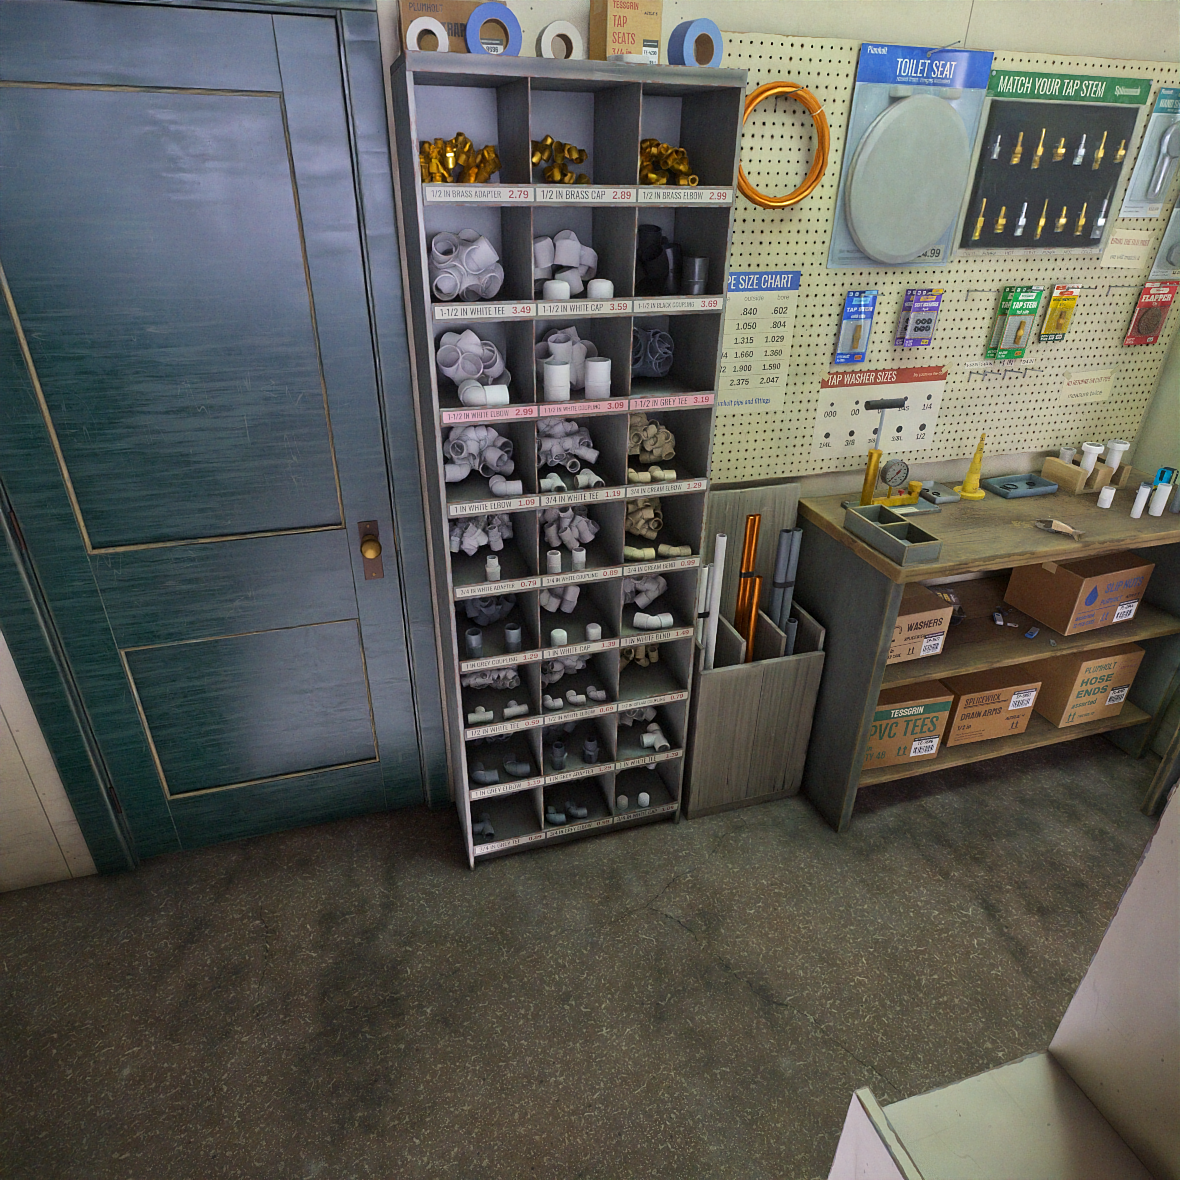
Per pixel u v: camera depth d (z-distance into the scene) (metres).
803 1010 1.899
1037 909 2.172
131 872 2.234
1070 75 1.982
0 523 1.724
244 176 1.598
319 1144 1.623
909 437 2.356
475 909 2.142
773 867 2.287
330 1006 1.889
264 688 2.138
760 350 2.078
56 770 2.048
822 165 1.853
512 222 1.655
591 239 1.835
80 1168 1.578
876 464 2.182
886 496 2.383
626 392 1.746
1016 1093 0.861
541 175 1.740
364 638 2.145
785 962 2.014
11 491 1.721
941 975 1.988
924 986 1.961
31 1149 1.607
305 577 2.015
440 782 2.426
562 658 2.202
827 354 2.145
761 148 1.847
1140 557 2.453
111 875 2.224
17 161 1.481
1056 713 2.593
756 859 2.313
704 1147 1.630
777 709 2.338
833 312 2.092
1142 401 2.575
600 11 1.568
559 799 2.413
